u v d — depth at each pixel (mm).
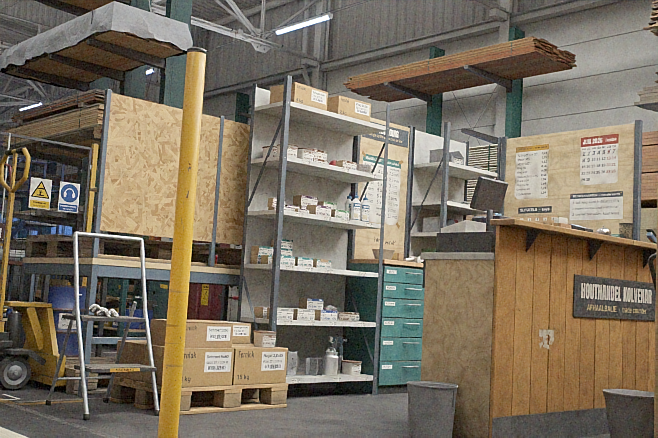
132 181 5001
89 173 8030
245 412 4493
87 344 4764
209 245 5393
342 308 5940
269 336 4776
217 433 3787
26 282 5490
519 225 3866
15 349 4898
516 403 3948
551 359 4165
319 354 5773
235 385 4529
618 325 4639
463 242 4127
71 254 5252
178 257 1242
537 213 6407
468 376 3937
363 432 4048
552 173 6350
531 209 6451
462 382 3958
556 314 4212
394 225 6326
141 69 11020
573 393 4295
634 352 4754
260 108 5381
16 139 10786
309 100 5370
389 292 5768
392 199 6320
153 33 9420
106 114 4896
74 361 5366
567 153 6274
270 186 5525
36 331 5013
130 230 4981
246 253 5369
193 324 4403
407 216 6420
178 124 5238
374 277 5799
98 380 5062
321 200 5837
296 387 5838
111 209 4900
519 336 3985
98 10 9376
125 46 9721
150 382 4402
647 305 4864
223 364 4484
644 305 4839
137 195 5021
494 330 3859
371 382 5710
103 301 7435
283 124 5177
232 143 5522
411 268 5964
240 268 5338
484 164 8396
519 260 4008
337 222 5489
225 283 5444
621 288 4662
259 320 5147
